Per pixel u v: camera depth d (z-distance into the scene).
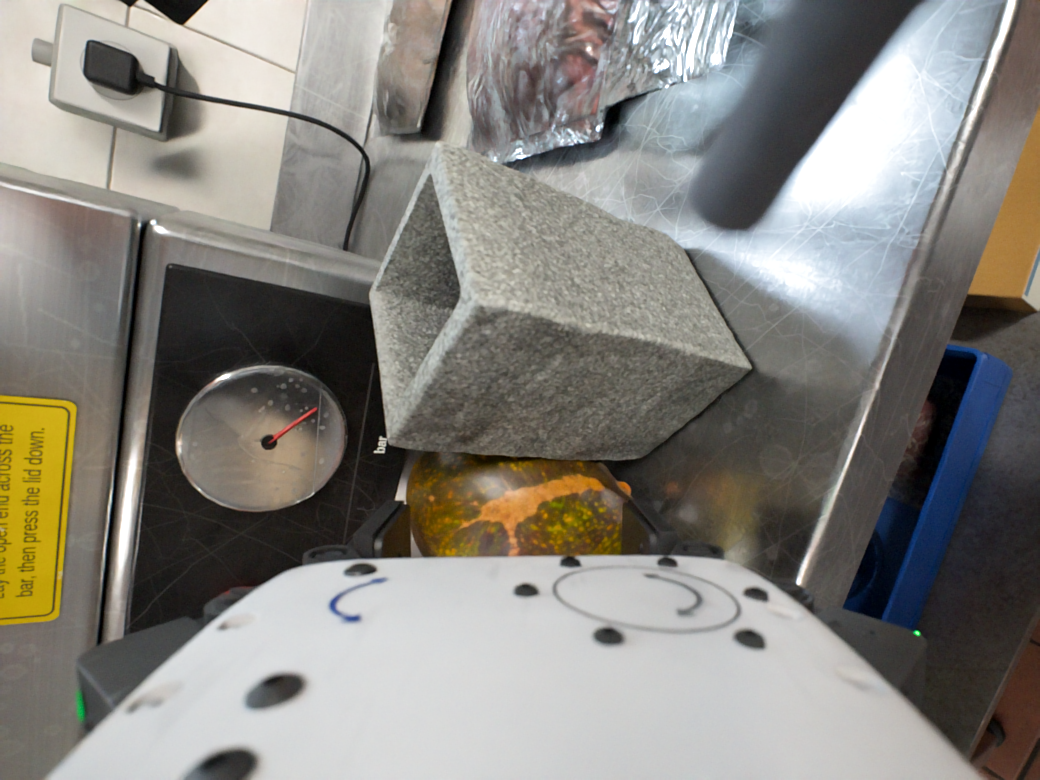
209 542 0.213
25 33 0.502
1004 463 0.624
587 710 0.052
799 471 0.170
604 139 0.271
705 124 0.217
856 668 0.066
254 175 0.636
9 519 0.178
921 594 0.654
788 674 0.061
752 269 0.192
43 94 0.522
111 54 0.483
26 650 0.192
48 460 0.179
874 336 0.156
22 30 0.500
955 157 0.144
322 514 0.235
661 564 0.100
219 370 0.197
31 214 0.160
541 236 0.154
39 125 0.527
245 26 0.590
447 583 0.088
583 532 0.194
